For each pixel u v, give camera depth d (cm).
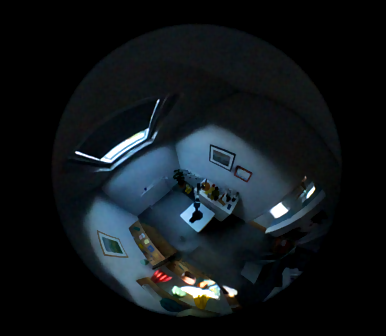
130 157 115.4
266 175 79.3
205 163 155.0
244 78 16.3
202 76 21.7
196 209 114.9
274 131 47.7
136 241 76.9
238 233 147.5
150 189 177.6
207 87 35.1
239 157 98.3
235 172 114.3
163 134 122.0
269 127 50.0
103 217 43.9
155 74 10.9
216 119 88.9
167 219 188.1
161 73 11.8
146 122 61.0
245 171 100.9
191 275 50.4
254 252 90.6
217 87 36.9
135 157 129.1
